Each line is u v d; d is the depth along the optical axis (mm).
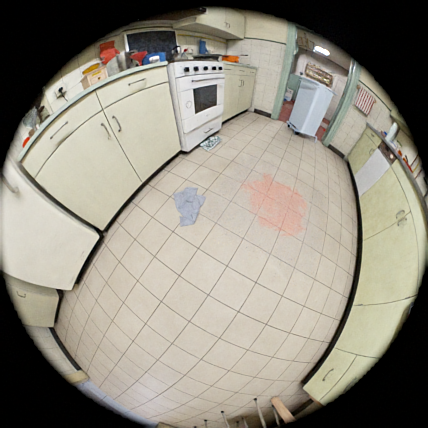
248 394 300
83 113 243
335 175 1110
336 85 1090
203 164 1076
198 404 245
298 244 777
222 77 640
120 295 632
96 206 611
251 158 1121
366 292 381
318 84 566
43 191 257
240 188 963
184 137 928
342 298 571
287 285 669
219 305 637
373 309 231
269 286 674
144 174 863
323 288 633
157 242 790
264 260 741
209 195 935
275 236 804
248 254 759
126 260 733
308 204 913
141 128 607
